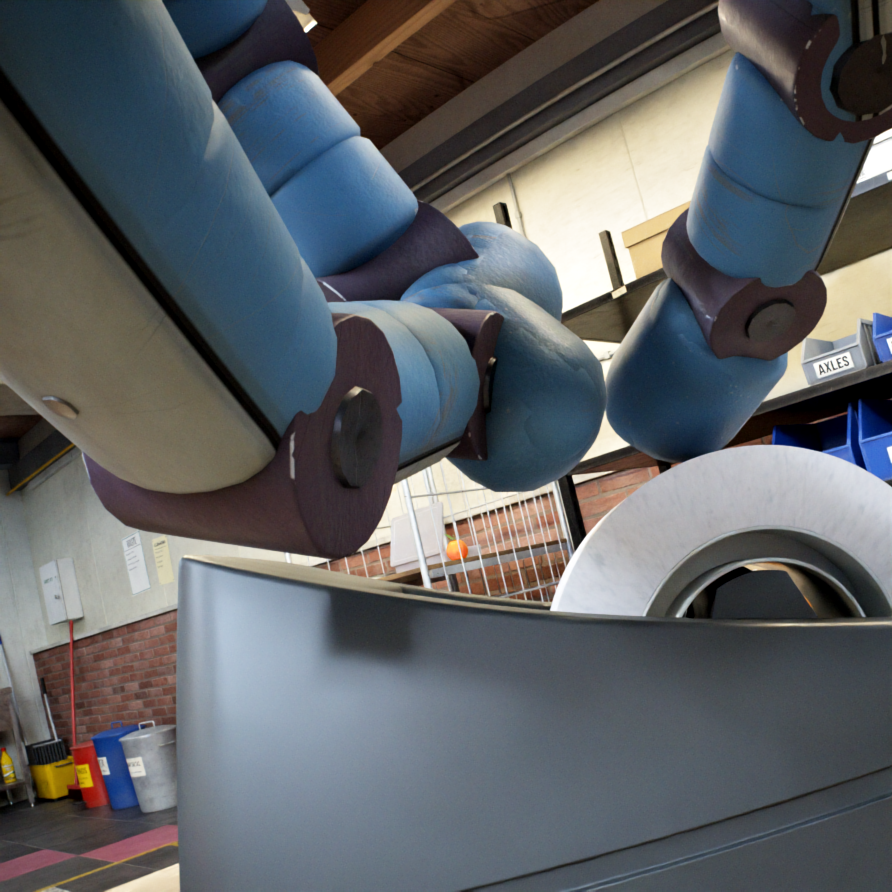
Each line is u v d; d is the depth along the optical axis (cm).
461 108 368.2
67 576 623.1
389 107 364.9
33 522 675.9
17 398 396.8
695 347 11.1
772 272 10.1
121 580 582.3
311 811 8.3
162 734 485.8
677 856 8.6
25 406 411.6
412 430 7.4
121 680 565.0
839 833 8.7
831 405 226.8
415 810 8.4
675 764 8.7
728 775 8.7
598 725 8.7
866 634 9.2
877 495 11.1
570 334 10.0
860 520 11.1
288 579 8.9
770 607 10.9
